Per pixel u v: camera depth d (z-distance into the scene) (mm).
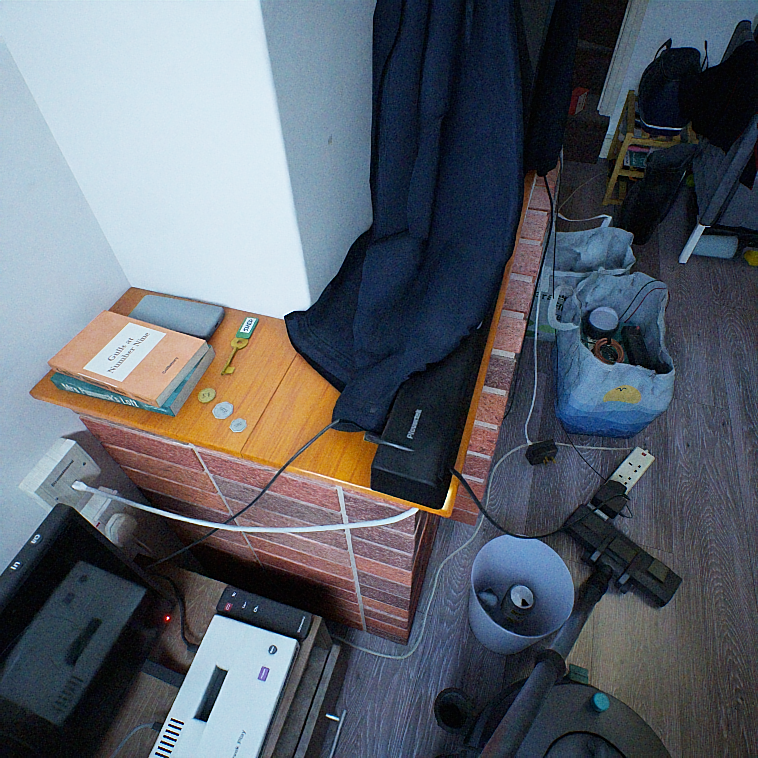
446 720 1026
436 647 1219
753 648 1201
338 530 782
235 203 620
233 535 974
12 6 518
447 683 1170
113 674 720
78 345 676
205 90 521
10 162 587
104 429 771
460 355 615
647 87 2113
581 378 1412
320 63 582
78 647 636
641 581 1262
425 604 1283
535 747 794
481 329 649
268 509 810
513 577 1257
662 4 2193
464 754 1002
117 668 726
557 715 820
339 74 638
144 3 474
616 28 2518
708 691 1148
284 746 903
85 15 501
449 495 562
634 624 1241
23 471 698
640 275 1534
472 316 626
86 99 575
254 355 707
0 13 528
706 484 1476
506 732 651
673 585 1252
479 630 1146
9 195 594
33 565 539
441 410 563
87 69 545
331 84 622
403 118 674
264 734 736
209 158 582
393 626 1117
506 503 1454
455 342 611
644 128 2180
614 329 1523
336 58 619
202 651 806
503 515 1430
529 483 1492
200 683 777
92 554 622
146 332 689
